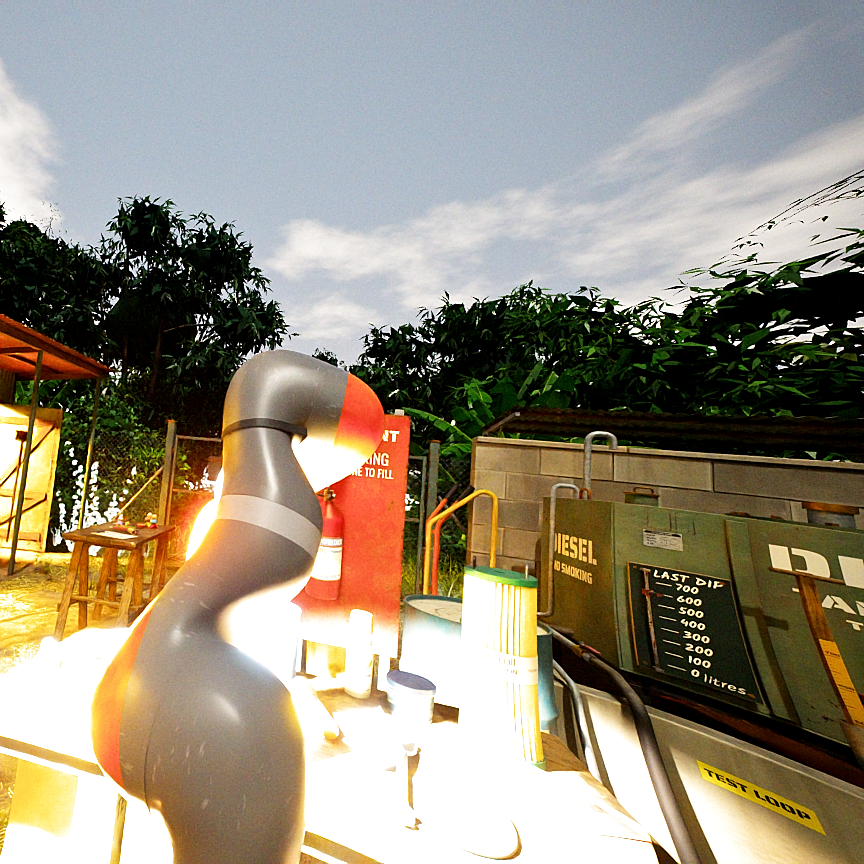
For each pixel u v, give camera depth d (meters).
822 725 2.366
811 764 3.121
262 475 0.594
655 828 2.192
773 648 2.394
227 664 0.496
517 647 1.124
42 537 6.953
